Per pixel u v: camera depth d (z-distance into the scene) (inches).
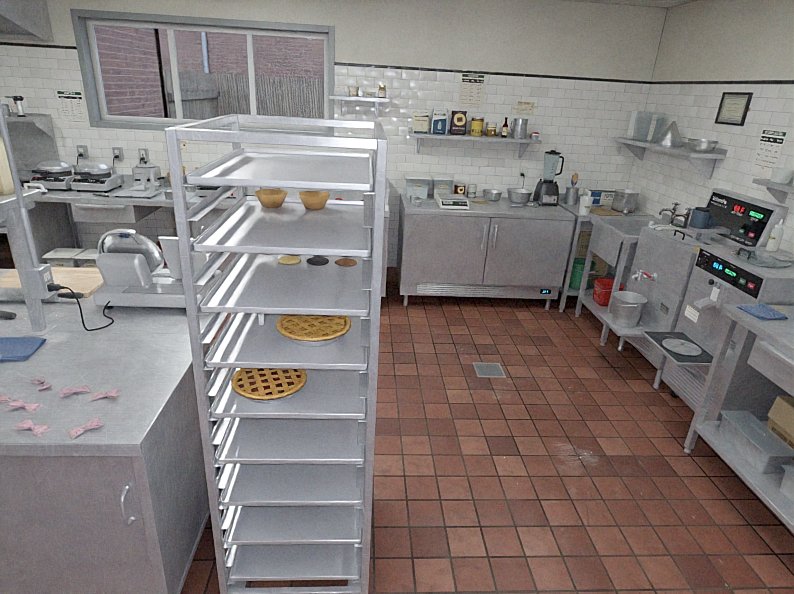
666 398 133.35
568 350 155.52
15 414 57.04
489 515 93.32
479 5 166.04
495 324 170.07
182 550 69.55
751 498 101.02
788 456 94.45
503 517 93.06
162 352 71.41
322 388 66.29
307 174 57.00
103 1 159.71
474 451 109.65
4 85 167.20
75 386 62.67
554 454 110.16
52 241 174.05
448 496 97.13
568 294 179.74
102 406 59.25
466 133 181.19
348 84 172.96
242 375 65.20
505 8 166.80
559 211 172.42
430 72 172.94
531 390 133.56
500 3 166.15
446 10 166.06
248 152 70.96
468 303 185.75
